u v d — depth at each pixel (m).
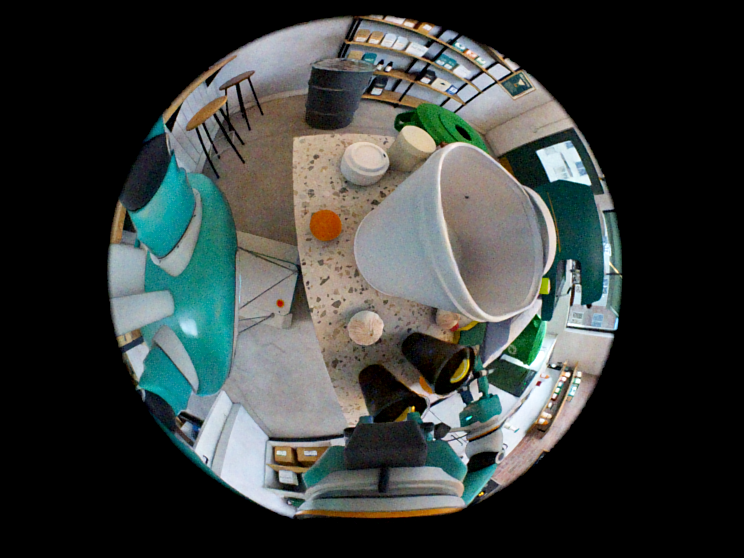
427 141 0.254
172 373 0.089
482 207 0.252
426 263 0.122
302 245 0.285
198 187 0.171
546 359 0.978
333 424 1.166
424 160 0.350
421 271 0.133
